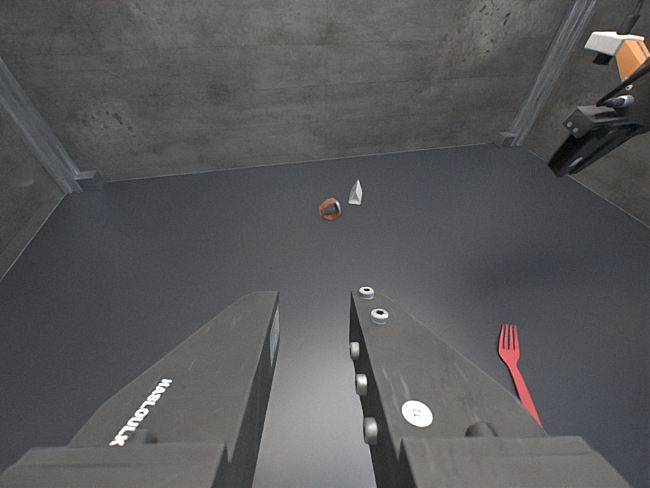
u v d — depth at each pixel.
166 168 0.705
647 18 0.545
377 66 0.646
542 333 0.414
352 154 0.797
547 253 0.533
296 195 0.661
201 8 0.508
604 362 0.383
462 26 0.625
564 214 0.620
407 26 0.601
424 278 0.486
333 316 0.431
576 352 0.393
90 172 0.659
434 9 0.590
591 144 0.319
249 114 0.658
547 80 0.724
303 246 0.539
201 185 0.687
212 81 0.594
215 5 0.510
